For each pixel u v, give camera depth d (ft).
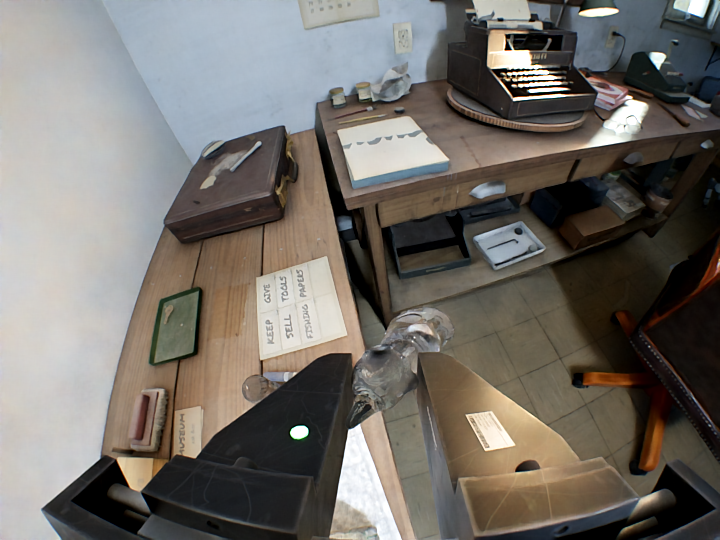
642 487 1.999
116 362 1.533
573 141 1.983
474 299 4.200
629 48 3.189
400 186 1.834
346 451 1.105
